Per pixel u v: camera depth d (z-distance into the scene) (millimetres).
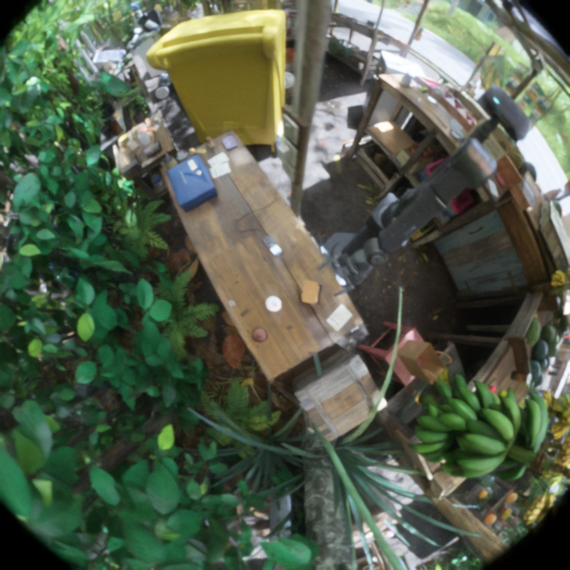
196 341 1623
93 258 812
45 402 318
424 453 301
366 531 720
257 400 1534
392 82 929
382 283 1697
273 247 935
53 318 777
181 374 1001
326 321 890
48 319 714
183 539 251
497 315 1611
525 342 597
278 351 869
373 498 856
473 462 155
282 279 924
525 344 596
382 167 1851
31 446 133
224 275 928
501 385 661
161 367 1165
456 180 353
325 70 2269
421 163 1295
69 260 933
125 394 758
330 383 1025
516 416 148
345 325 886
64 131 1103
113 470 458
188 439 1391
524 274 821
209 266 937
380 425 1249
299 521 684
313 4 168
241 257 942
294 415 1405
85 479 285
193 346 1615
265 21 666
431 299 1665
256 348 872
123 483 299
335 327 884
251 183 1010
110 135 1318
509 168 718
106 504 306
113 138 1361
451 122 865
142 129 1316
